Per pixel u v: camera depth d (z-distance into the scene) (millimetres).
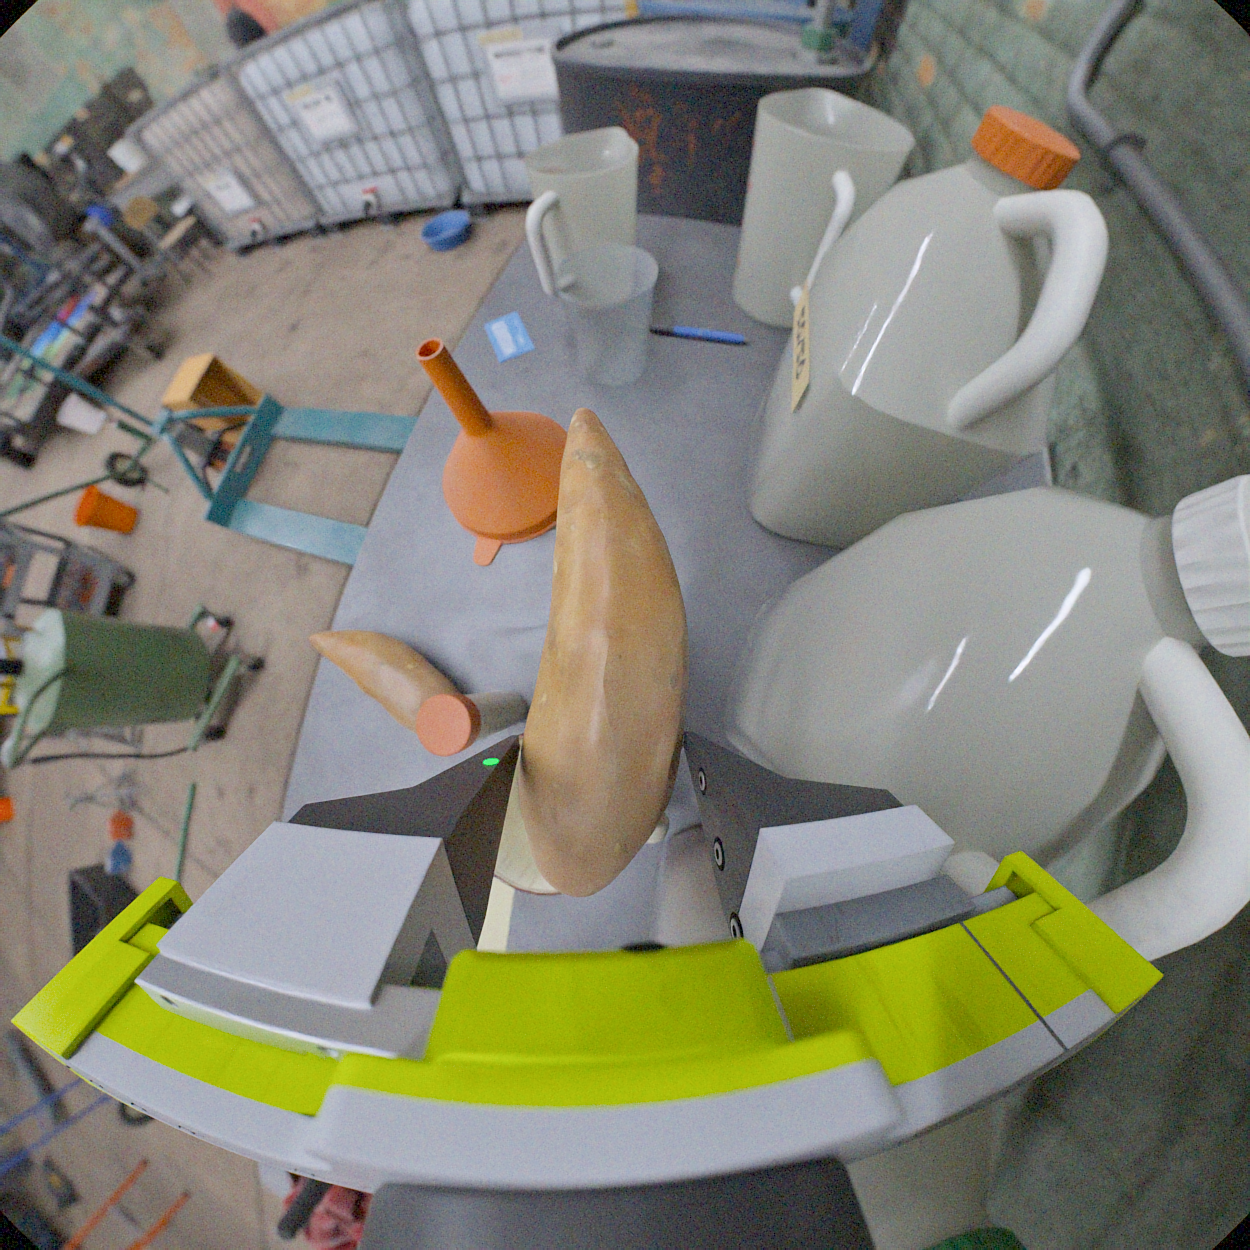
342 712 313
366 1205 178
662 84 308
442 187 1513
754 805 71
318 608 1286
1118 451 176
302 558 1333
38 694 496
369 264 1688
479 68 914
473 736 203
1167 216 96
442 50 820
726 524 322
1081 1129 74
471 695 233
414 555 336
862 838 57
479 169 1368
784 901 53
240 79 829
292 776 305
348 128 1116
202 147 1056
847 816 66
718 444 337
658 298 378
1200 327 105
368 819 63
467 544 334
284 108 959
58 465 1755
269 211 1552
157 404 1674
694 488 330
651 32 378
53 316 1174
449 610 324
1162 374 136
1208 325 100
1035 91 174
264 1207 736
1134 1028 82
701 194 454
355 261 1713
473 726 201
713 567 316
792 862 54
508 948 268
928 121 407
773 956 50
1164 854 107
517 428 277
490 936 270
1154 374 141
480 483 284
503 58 863
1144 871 114
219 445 1287
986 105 256
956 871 100
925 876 55
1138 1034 79
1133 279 143
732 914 71
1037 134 69
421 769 300
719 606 309
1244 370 79
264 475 1436
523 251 412
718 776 86
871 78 692
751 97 310
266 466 1445
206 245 2131
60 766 1256
